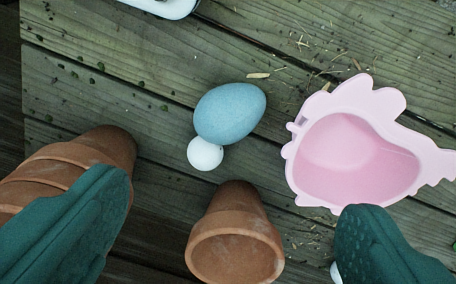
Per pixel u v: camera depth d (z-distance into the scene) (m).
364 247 0.082
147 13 0.253
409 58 0.256
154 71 0.283
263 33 0.255
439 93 0.272
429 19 0.238
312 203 0.284
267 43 0.259
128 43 0.270
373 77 0.269
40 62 0.288
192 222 0.409
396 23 0.241
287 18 0.246
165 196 0.383
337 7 0.238
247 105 0.243
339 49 0.256
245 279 0.316
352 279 0.087
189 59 0.274
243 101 0.242
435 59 0.255
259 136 0.326
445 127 0.293
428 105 0.280
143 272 0.379
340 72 0.269
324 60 0.264
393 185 0.276
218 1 0.243
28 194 0.191
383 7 0.235
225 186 0.344
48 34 0.271
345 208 0.100
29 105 0.318
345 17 0.242
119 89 0.298
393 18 0.239
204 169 0.298
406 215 0.367
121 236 0.416
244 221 0.267
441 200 0.348
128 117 0.317
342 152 0.307
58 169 0.217
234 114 0.241
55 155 0.229
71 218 0.069
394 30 0.244
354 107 0.222
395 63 0.260
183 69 0.280
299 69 0.271
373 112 0.223
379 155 0.295
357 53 0.258
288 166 0.259
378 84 0.272
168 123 0.317
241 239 0.353
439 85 0.268
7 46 0.688
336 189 0.298
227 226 0.261
